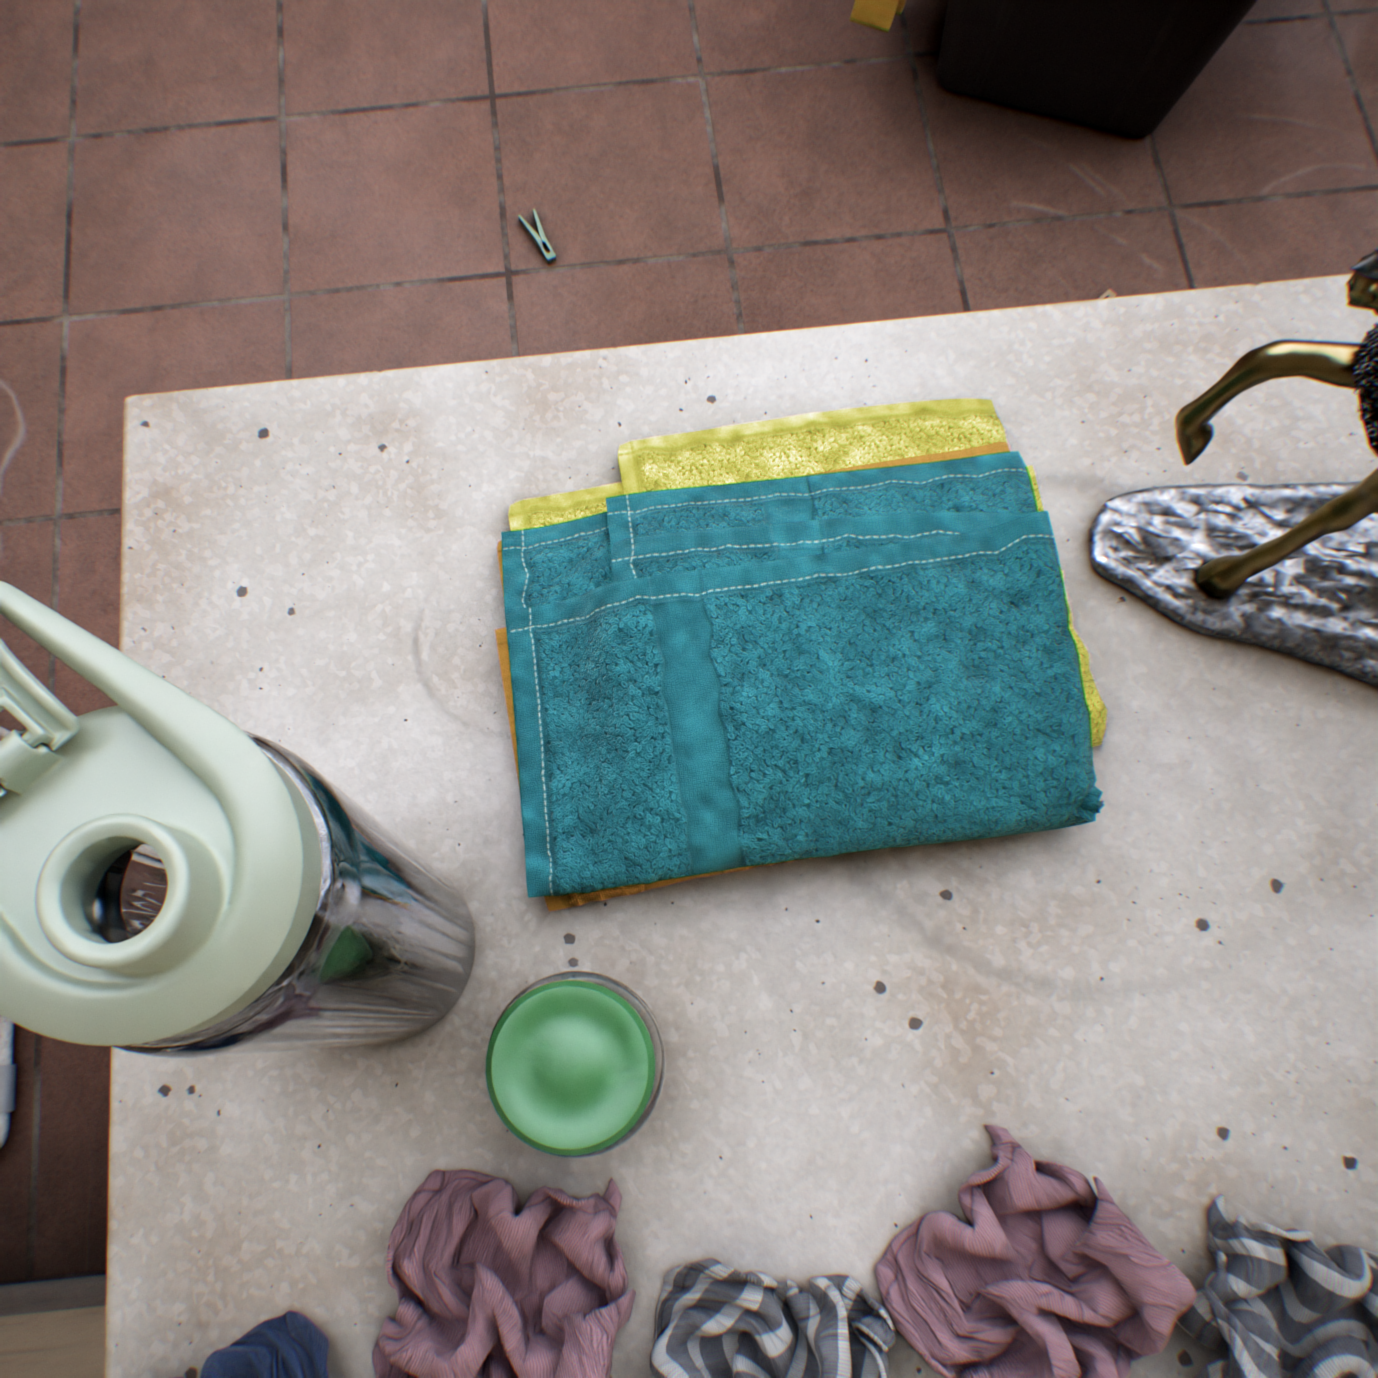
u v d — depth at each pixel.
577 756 0.404
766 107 1.499
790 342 0.480
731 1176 0.389
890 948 0.409
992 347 0.477
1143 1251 0.347
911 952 0.409
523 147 1.489
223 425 0.474
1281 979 0.404
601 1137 0.313
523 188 1.471
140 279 1.444
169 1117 0.398
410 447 0.469
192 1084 0.401
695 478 0.453
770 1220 0.385
